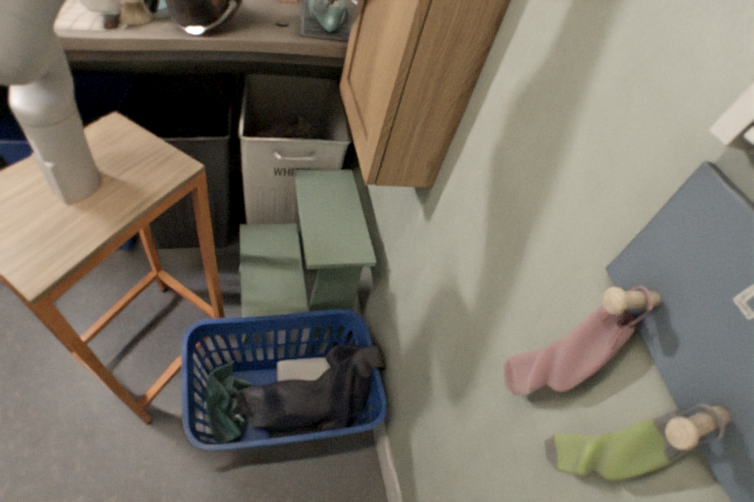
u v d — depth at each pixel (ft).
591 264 1.399
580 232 1.452
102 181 2.261
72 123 1.818
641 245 1.119
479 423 2.167
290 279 4.147
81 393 3.533
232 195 5.782
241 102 5.191
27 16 1.310
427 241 2.840
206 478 3.405
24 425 3.195
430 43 1.873
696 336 0.928
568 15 1.392
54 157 1.844
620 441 1.056
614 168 1.270
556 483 1.519
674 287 1.002
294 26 3.202
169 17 2.915
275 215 4.880
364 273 4.450
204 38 2.761
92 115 4.421
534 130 1.685
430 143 2.415
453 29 1.827
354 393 3.739
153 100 4.529
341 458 3.871
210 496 3.309
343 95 3.186
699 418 0.784
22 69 1.438
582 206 1.436
